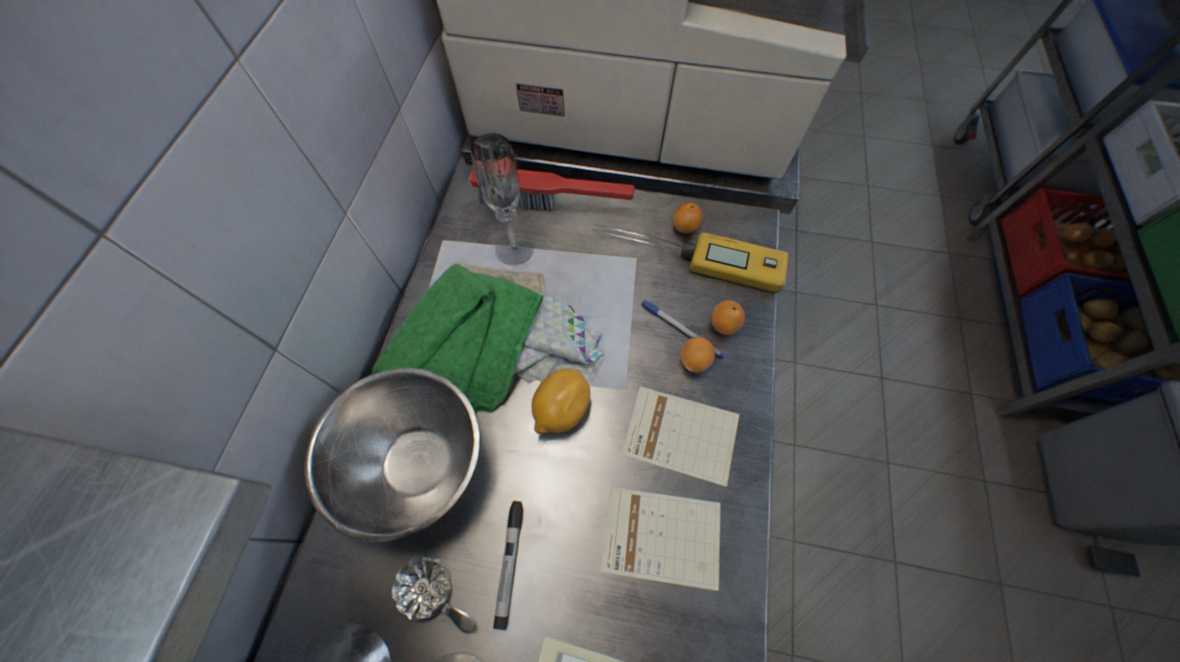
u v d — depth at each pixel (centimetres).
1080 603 129.9
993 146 179.6
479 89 74.8
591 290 73.6
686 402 65.8
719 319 67.0
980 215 178.5
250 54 41.7
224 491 23.3
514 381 67.3
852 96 215.7
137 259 35.5
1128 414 120.0
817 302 170.4
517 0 61.3
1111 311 137.9
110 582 21.6
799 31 61.2
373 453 61.6
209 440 44.6
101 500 23.1
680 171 82.6
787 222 185.6
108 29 31.0
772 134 71.8
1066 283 137.5
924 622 128.2
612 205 80.7
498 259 76.1
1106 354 132.9
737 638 54.0
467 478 52.7
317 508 51.4
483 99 76.4
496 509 60.0
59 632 20.8
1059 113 167.9
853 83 219.4
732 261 72.0
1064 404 139.3
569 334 68.0
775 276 71.0
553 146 82.5
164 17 34.2
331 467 56.7
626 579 56.6
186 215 38.5
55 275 30.5
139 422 37.6
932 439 149.2
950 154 200.3
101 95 31.3
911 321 166.9
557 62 68.1
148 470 23.7
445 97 79.7
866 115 210.5
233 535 23.8
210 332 42.6
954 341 163.5
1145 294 114.4
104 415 34.9
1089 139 136.7
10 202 27.7
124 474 23.7
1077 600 130.4
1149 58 124.0
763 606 55.3
